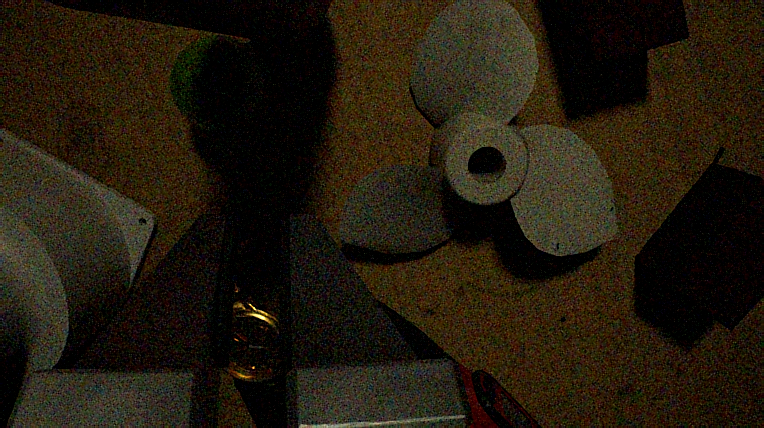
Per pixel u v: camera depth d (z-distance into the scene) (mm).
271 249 334
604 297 328
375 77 302
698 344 333
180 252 96
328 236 104
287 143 315
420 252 328
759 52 282
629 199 311
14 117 322
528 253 324
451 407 70
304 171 319
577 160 288
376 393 71
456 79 274
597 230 285
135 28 303
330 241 103
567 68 293
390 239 302
